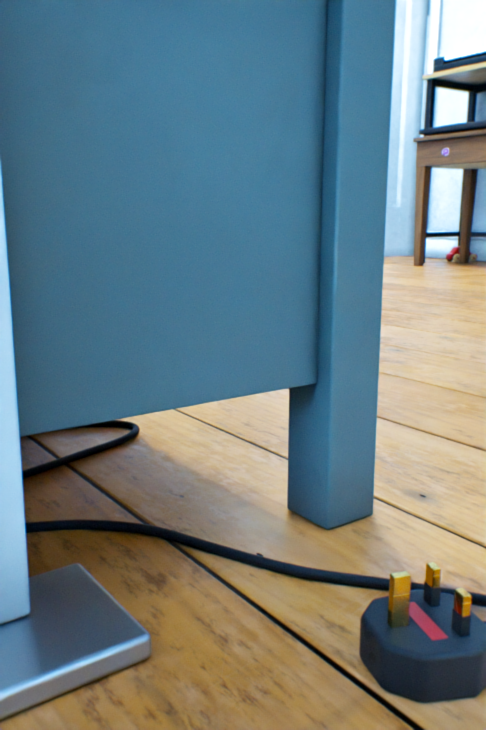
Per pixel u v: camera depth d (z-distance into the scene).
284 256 0.384
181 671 0.295
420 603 0.308
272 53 0.357
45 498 0.473
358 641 0.316
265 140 0.364
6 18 0.281
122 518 0.442
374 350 0.421
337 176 0.382
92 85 0.306
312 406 0.421
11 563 0.304
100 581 0.367
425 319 1.289
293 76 0.367
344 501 0.428
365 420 0.427
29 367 0.310
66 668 0.279
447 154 2.453
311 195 0.388
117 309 0.331
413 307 1.458
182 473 0.519
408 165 3.066
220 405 0.705
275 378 0.395
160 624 0.329
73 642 0.295
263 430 0.623
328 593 0.355
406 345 1.030
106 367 0.332
